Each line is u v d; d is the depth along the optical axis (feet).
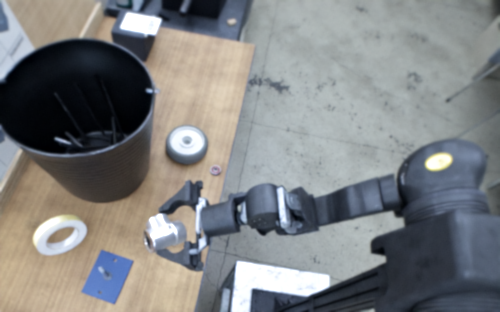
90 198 2.246
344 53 7.282
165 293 2.132
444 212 1.258
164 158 2.530
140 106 2.184
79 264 2.191
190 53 2.970
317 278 3.669
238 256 5.402
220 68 2.908
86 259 2.205
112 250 2.234
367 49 7.350
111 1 3.313
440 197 1.288
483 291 1.101
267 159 6.150
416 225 1.307
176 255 1.500
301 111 6.615
